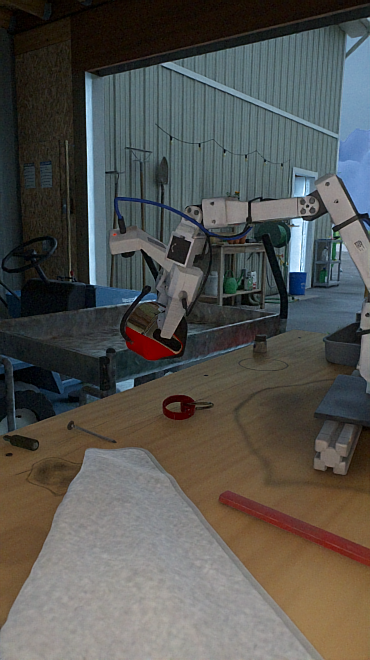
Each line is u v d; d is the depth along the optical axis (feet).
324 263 31.258
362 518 1.312
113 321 6.800
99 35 11.663
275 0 9.141
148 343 2.116
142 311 2.154
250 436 1.818
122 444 1.736
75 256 13.250
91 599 0.970
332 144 31.848
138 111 17.621
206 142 21.088
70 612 0.938
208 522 1.285
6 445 1.716
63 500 1.288
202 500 1.388
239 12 9.578
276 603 1.004
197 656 0.853
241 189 23.814
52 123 13.017
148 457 1.622
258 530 1.254
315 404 2.158
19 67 13.439
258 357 2.927
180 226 1.974
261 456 1.660
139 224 18.398
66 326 6.233
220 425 1.915
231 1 9.640
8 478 1.493
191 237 1.953
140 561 1.064
